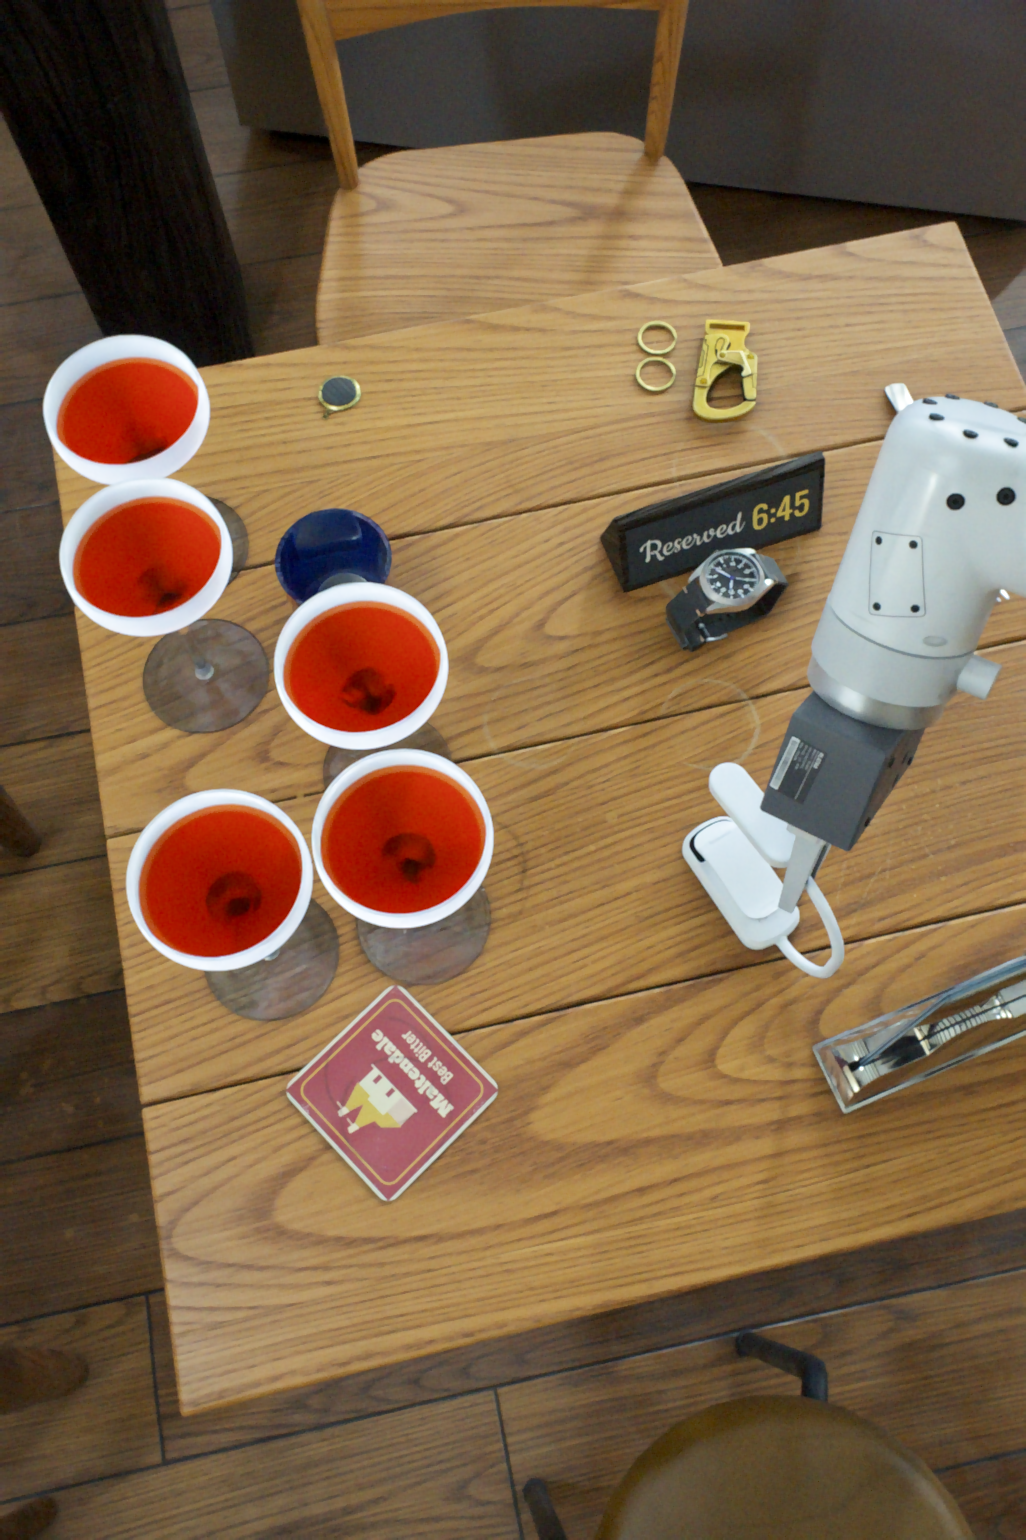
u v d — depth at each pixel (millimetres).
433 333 1071
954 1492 1452
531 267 1446
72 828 1714
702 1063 874
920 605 664
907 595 664
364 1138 857
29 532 1861
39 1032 1625
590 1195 846
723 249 2019
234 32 1913
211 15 2184
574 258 1449
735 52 1814
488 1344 1504
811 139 1921
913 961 896
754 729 953
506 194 1479
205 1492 1456
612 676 968
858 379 1054
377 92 1966
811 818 723
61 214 1640
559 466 1028
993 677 692
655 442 1035
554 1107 865
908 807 932
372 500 1019
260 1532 1443
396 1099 865
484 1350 1502
